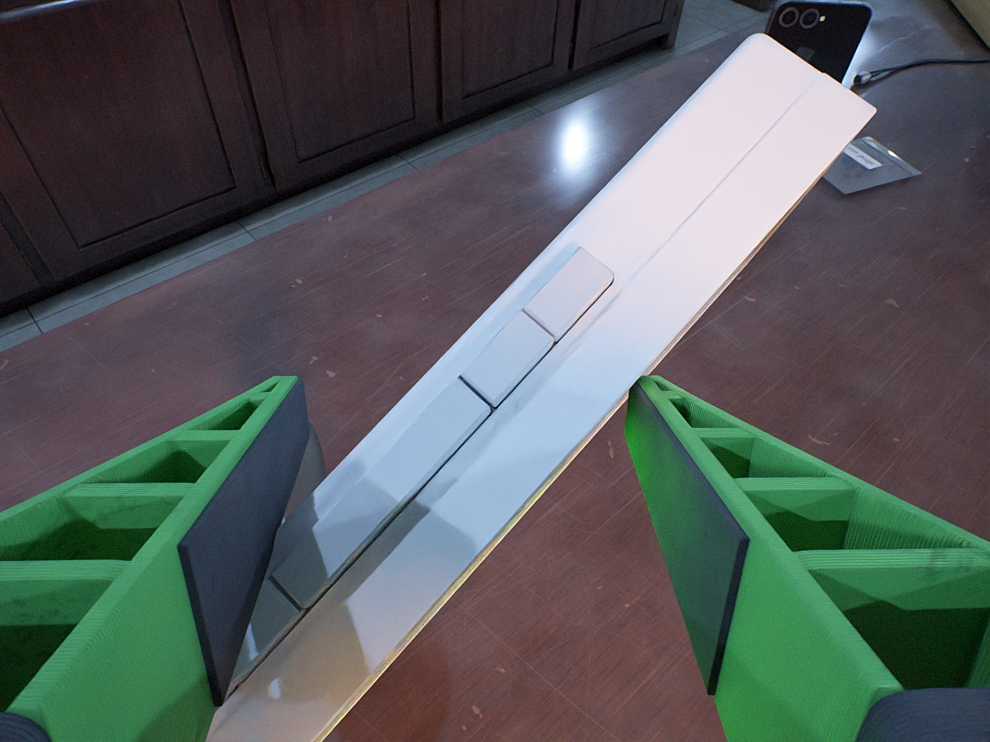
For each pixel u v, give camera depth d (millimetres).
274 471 94
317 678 90
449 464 96
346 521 92
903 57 929
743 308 584
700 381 527
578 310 97
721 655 75
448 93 2231
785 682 60
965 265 635
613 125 777
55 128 1511
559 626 397
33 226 1603
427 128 2260
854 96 107
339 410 494
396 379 516
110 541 75
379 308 566
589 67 2744
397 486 92
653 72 869
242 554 81
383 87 2041
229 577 77
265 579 91
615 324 99
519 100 2579
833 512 77
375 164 2274
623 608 406
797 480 78
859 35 739
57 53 1430
